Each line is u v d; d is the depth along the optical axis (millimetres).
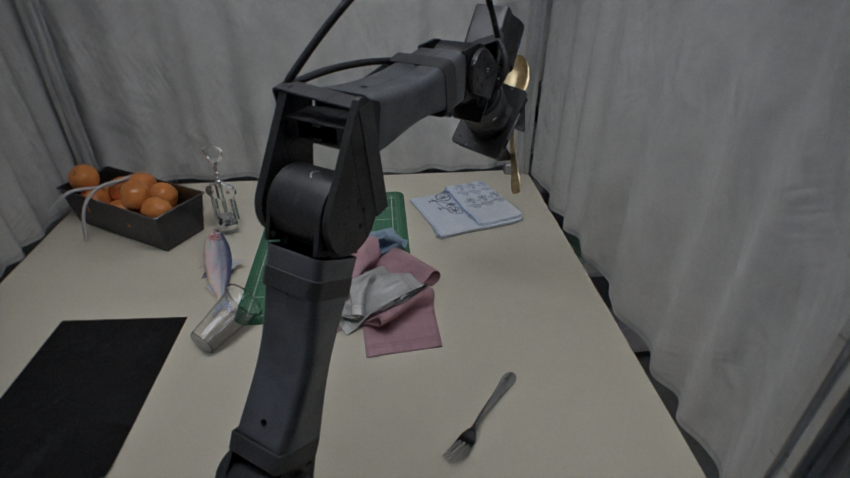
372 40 1139
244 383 729
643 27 725
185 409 690
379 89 431
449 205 1152
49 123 1120
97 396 707
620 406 691
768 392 516
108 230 1076
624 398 702
